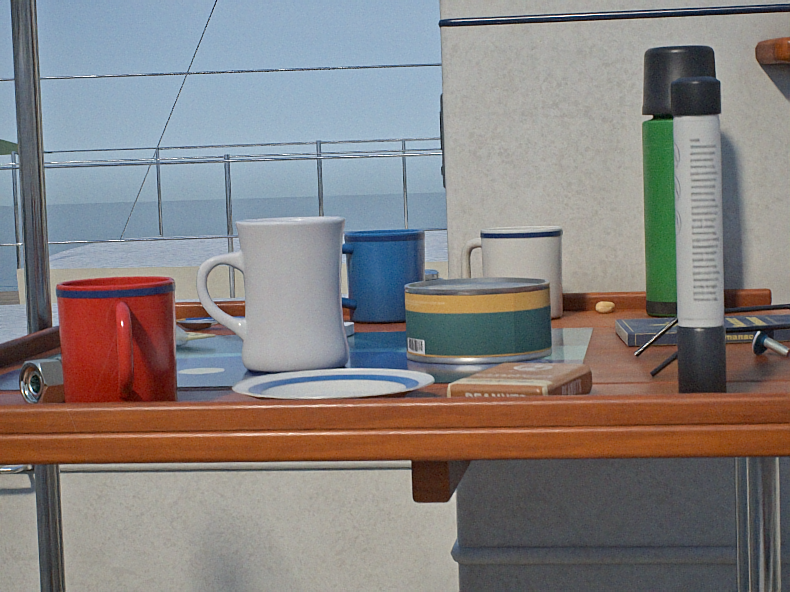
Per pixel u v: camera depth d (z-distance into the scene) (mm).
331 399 1173
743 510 1626
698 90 1155
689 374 1175
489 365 1455
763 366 1395
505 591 1989
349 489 2804
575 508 1971
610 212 1939
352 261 1843
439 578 2796
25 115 1746
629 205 1935
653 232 1796
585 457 1148
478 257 1962
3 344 1586
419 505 2791
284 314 1445
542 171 1945
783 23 1898
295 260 1440
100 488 2858
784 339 1550
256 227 1441
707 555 1948
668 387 1299
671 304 1788
